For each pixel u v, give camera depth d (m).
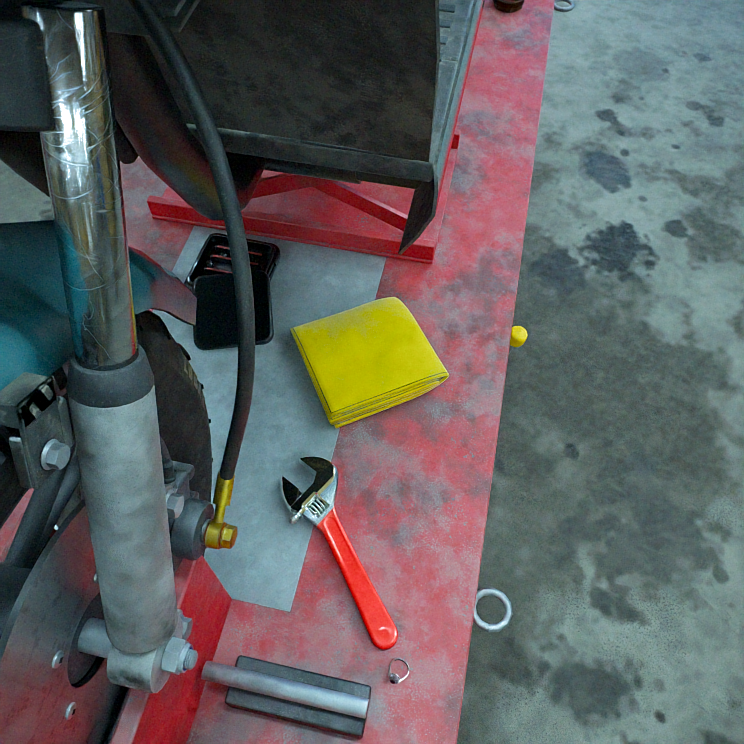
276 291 0.845
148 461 0.327
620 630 1.113
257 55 0.453
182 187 0.535
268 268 0.848
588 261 1.537
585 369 1.383
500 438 1.299
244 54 0.455
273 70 0.464
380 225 0.898
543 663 1.086
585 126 1.786
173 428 0.496
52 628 0.369
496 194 0.938
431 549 0.673
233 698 0.574
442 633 0.631
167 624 0.392
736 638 1.107
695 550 1.185
